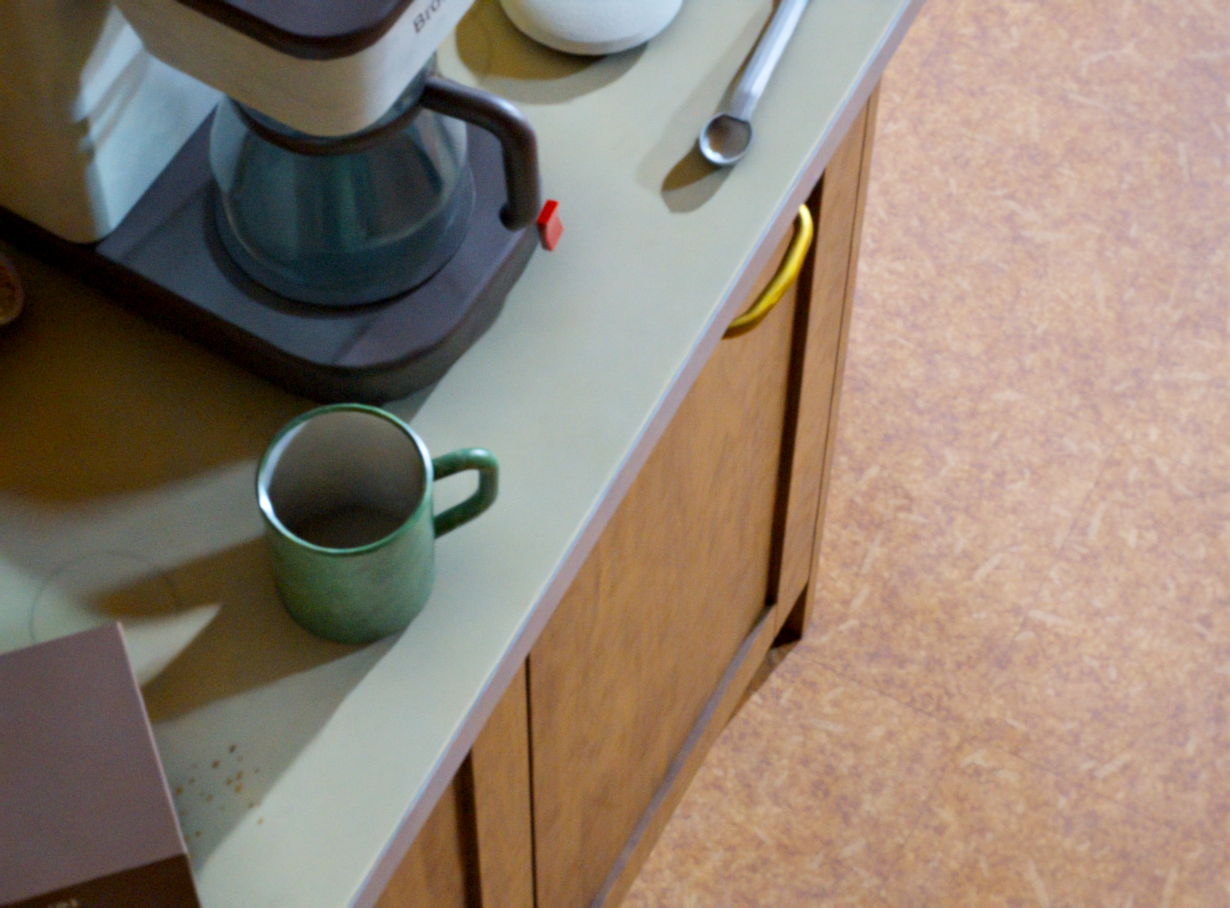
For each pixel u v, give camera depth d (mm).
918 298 2748
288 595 1547
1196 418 2692
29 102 1531
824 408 2257
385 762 1536
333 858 1511
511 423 1632
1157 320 2740
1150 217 2794
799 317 2085
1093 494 2654
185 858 1340
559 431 1630
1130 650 2582
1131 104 2855
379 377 1602
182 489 1610
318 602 1530
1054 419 2690
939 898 2472
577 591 1815
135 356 1649
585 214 1696
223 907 1498
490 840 1879
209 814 1521
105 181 1597
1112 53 2884
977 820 2506
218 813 1522
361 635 1556
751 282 1712
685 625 2175
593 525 1619
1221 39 2894
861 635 2586
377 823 1520
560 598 1620
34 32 1479
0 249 1681
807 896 2472
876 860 2488
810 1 1770
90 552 1591
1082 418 2690
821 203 1971
